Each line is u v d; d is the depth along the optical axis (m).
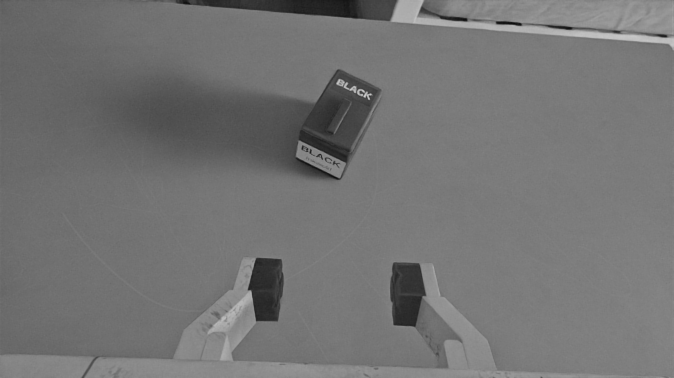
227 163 0.263
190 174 0.255
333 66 0.319
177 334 0.212
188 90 0.284
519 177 0.301
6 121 0.249
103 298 0.213
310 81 0.308
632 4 0.833
